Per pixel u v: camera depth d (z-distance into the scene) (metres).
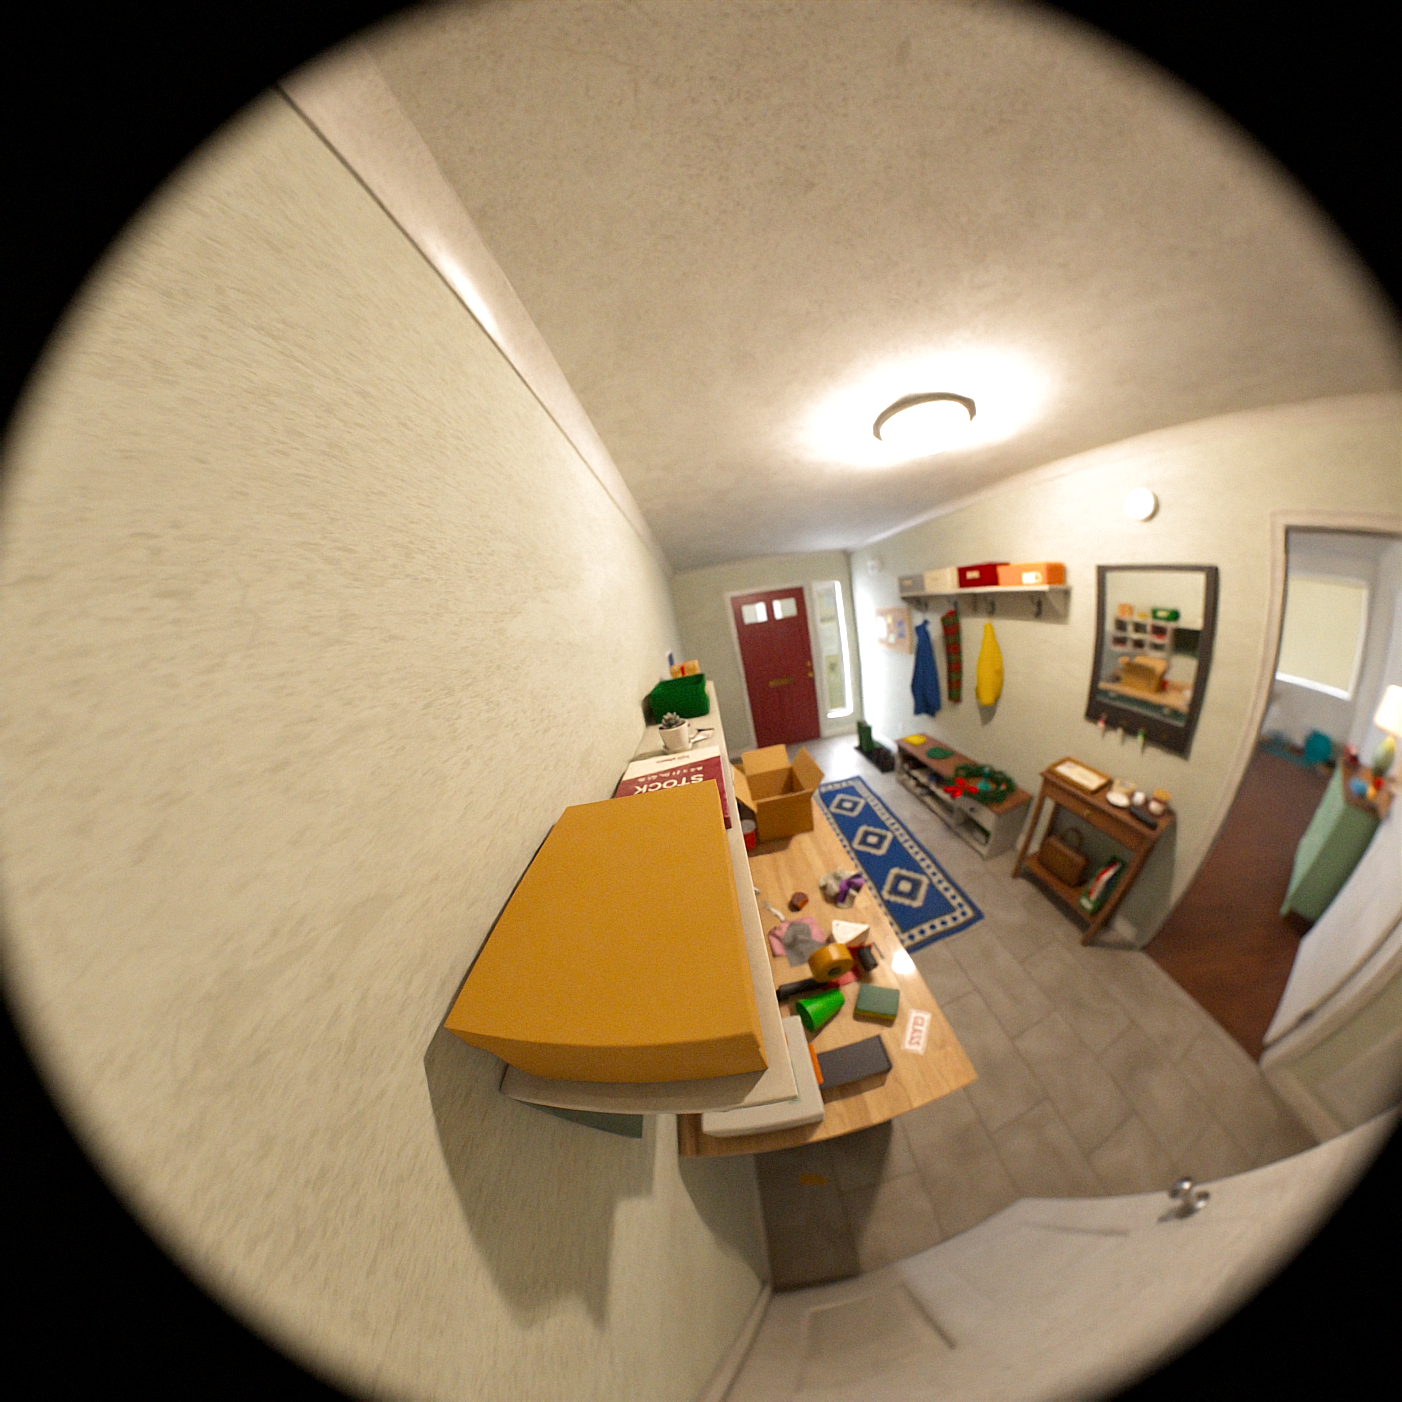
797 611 3.626
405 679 0.184
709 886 0.226
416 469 0.177
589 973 0.159
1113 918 0.872
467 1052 0.124
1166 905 0.590
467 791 0.237
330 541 0.108
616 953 0.174
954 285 0.213
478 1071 0.121
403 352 0.110
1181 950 0.497
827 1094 0.383
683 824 0.311
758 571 3.441
